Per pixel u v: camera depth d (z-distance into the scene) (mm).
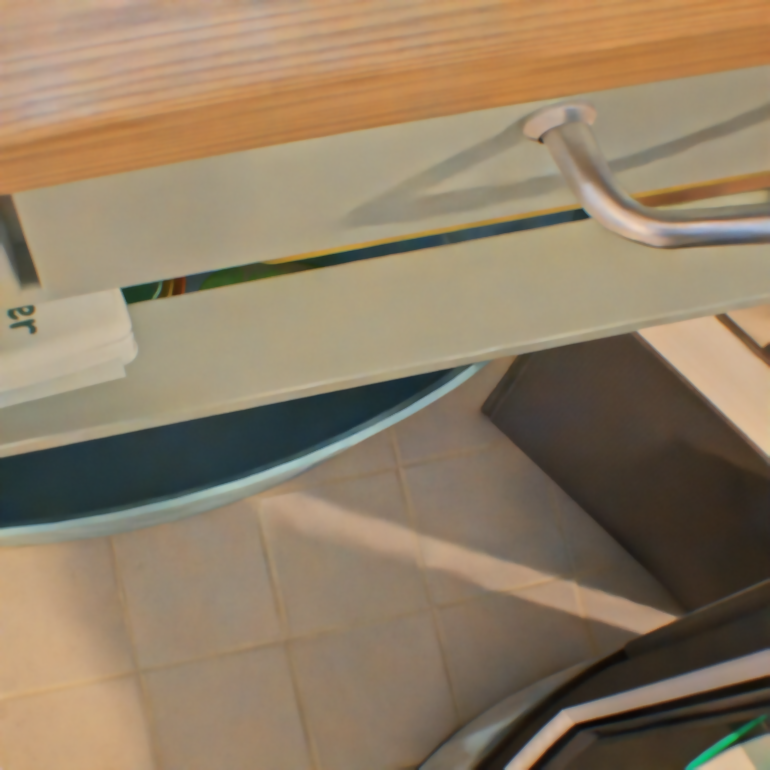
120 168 318
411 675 1017
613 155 453
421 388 1057
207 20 305
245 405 654
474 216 489
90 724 988
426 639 1024
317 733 1001
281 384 648
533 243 677
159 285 1007
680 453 857
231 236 445
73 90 298
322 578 1029
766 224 406
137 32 302
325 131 324
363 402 1061
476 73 313
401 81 309
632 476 940
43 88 297
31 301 469
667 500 925
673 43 320
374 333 658
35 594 1007
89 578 1014
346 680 1012
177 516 990
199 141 314
